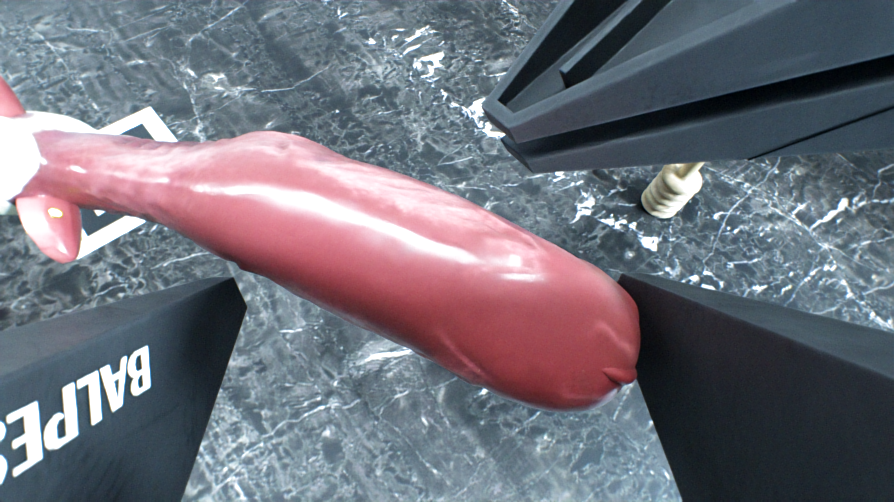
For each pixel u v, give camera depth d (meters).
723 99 0.087
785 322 0.064
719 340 0.070
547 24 0.094
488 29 0.308
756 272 0.237
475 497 0.181
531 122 0.092
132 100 0.258
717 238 0.245
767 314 0.068
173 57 0.275
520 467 0.187
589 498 0.184
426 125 0.266
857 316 0.230
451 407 0.196
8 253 0.212
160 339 0.072
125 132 0.247
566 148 0.099
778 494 0.059
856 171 0.275
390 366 0.201
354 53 0.288
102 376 0.059
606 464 0.190
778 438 0.059
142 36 0.281
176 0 0.298
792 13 0.066
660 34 0.089
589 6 0.093
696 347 0.076
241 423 0.187
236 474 0.178
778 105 0.081
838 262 0.244
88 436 0.057
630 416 0.200
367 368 0.200
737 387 0.066
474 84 0.284
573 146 0.098
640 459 0.192
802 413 0.055
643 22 0.091
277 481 0.178
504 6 0.320
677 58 0.075
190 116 0.256
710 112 0.087
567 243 0.237
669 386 0.085
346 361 0.201
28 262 0.210
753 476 0.063
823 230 0.253
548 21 0.094
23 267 0.209
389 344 0.206
